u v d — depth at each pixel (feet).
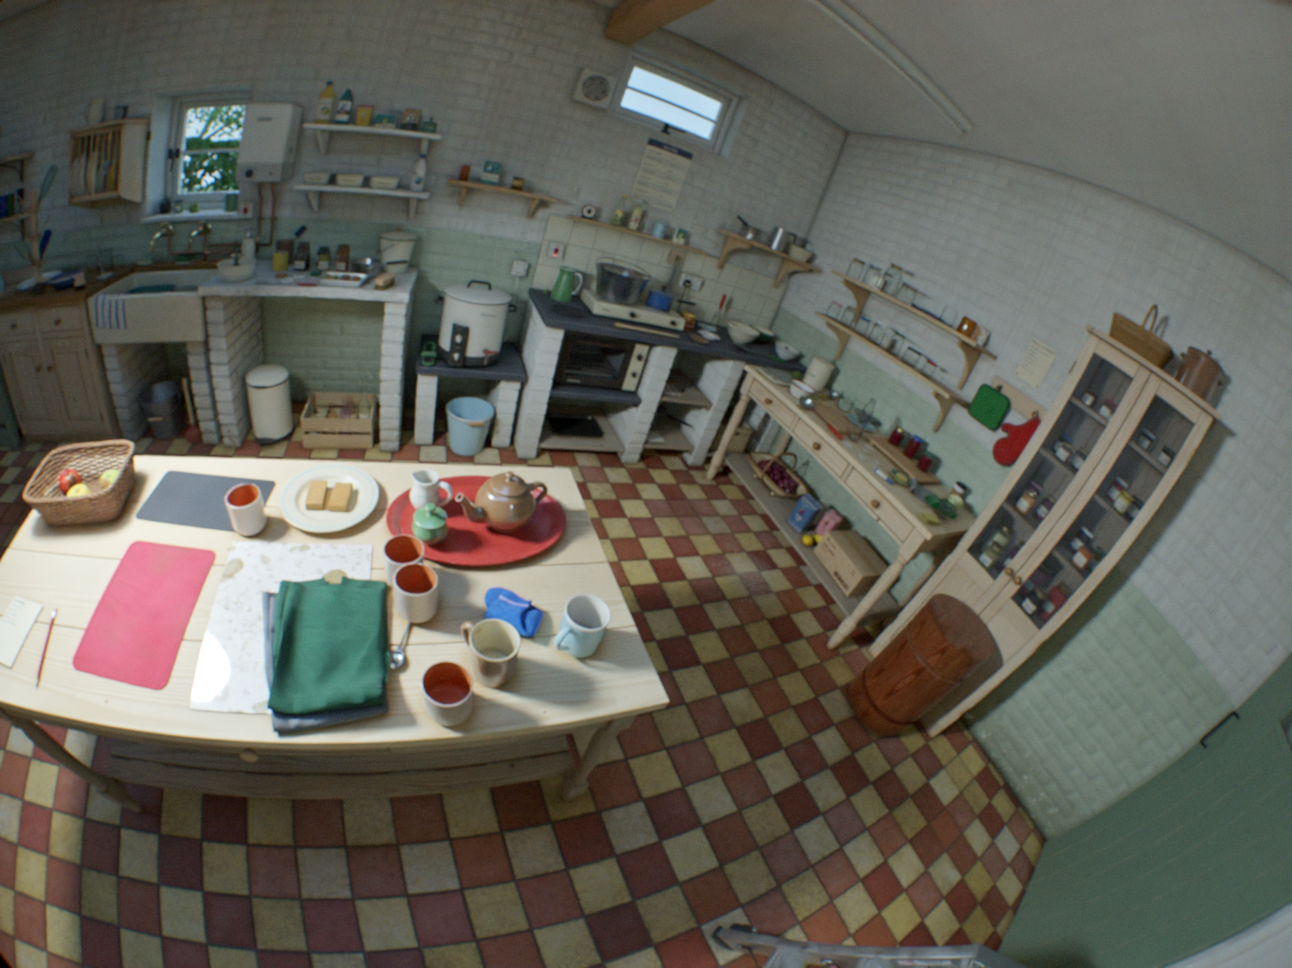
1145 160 2.510
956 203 6.240
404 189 6.196
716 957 2.768
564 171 7.100
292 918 1.872
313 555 2.438
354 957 1.860
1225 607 2.623
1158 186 2.703
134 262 4.251
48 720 0.841
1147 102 1.714
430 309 7.752
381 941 2.090
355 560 2.553
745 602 7.201
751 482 9.249
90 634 1.202
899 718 5.193
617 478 9.000
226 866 1.897
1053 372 5.121
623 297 7.841
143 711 1.166
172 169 4.118
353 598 2.275
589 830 3.673
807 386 8.194
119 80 2.109
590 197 7.584
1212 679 2.581
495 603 2.655
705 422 9.738
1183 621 3.161
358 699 1.761
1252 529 2.384
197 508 2.241
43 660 0.880
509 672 2.220
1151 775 2.980
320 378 7.534
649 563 7.291
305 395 7.573
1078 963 1.464
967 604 5.467
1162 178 2.509
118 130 2.603
